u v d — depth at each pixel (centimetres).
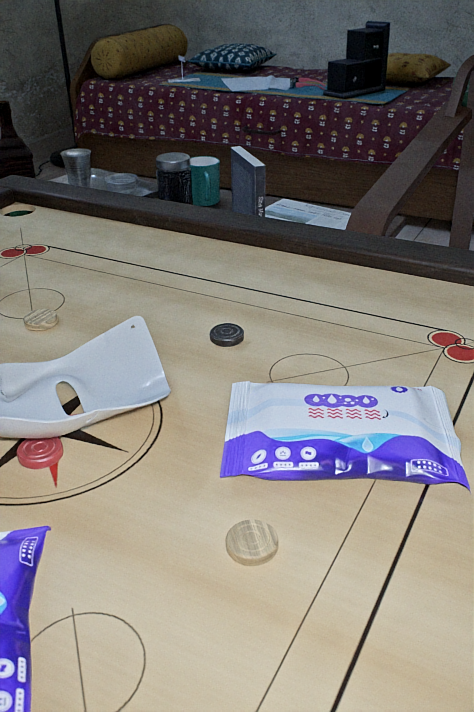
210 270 75.0
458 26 294.7
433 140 118.2
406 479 45.4
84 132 307.0
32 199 93.2
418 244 75.2
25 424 43.7
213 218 83.0
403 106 247.4
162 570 40.2
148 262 77.1
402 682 34.1
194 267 75.8
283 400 50.7
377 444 46.3
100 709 33.2
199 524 43.2
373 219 94.4
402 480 45.6
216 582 39.4
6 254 79.6
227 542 40.9
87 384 55.2
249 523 42.1
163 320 65.7
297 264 76.0
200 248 80.2
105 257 78.5
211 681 34.3
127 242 82.1
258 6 329.0
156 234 84.1
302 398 50.8
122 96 291.5
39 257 78.7
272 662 35.1
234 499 45.0
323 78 294.1
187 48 355.3
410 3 298.9
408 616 37.3
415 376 56.8
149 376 56.0
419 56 279.6
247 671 34.7
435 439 47.5
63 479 46.9
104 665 35.1
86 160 169.9
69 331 64.2
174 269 75.4
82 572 40.1
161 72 312.3
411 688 33.8
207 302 68.7
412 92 265.6
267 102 264.2
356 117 250.6
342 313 66.2
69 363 56.1
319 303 68.0
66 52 321.6
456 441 48.4
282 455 45.9
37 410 52.1
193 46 353.3
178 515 43.9
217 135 277.5
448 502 44.5
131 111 291.8
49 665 35.2
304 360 59.2
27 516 44.0
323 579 39.4
